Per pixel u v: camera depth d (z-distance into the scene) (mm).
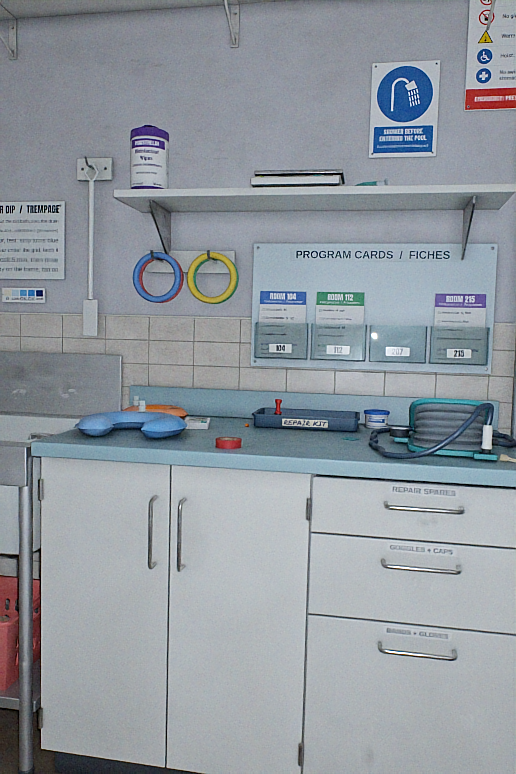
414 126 1895
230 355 2044
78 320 2128
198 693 1493
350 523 1402
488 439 1395
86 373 2121
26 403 2168
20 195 2138
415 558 1382
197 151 2021
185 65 2009
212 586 1469
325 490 1406
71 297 2131
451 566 1369
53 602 1544
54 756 1724
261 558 1443
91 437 1577
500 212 1874
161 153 1884
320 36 1930
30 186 2130
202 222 2034
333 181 1724
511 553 1345
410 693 1404
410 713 1407
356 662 1421
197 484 1458
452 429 1457
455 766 1398
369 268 1936
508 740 1374
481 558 1357
